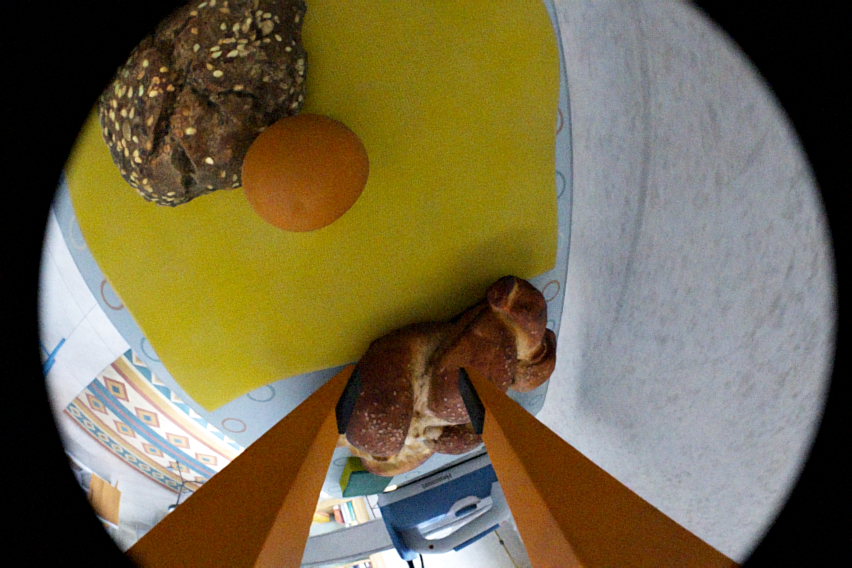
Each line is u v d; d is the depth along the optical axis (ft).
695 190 0.375
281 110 0.262
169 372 0.422
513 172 0.517
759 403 0.302
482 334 0.506
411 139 0.410
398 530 1.113
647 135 0.423
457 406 0.508
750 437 0.320
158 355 0.390
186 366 0.439
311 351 0.564
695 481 0.515
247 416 0.589
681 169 0.385
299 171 0.233
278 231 0.403
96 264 0.230
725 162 0.273
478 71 0.369
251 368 0.520
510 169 0.511
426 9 0.268
